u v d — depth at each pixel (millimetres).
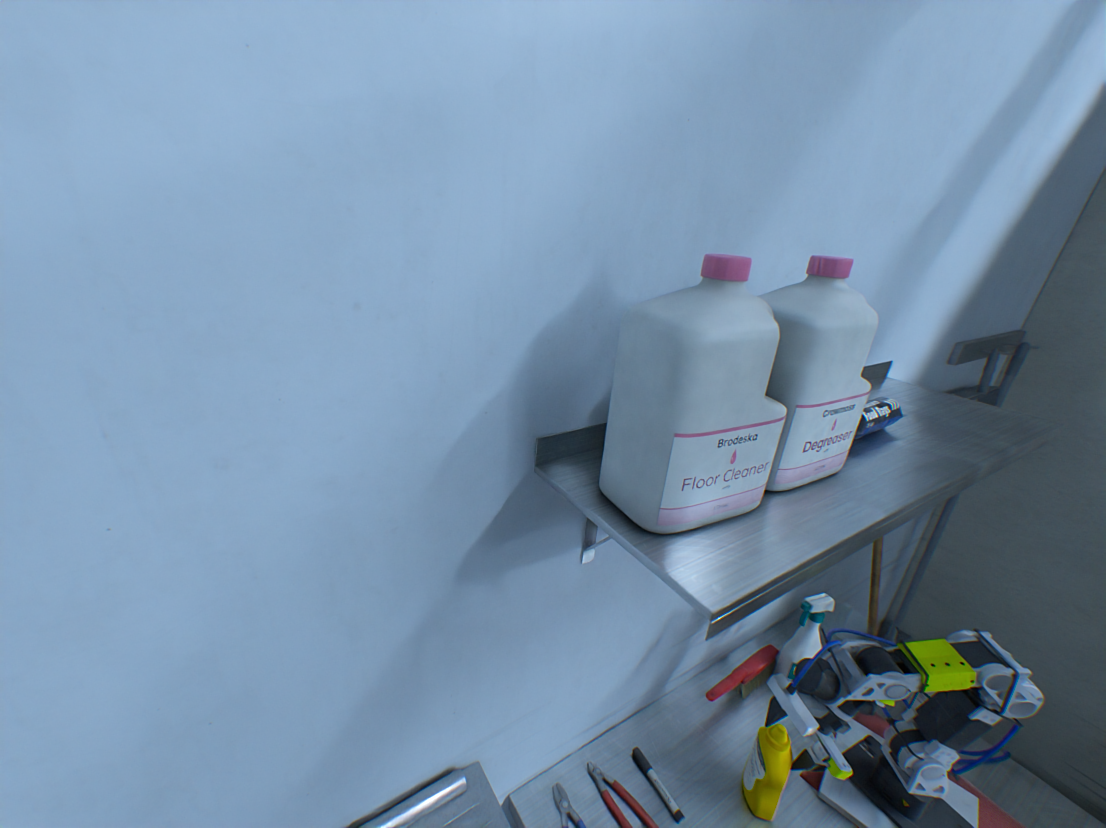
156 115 348
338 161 416
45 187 334
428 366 532
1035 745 1733
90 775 499
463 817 770
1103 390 1464
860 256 918
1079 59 1074
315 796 676
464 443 594
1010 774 1064
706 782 992
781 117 676
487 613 727
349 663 623
